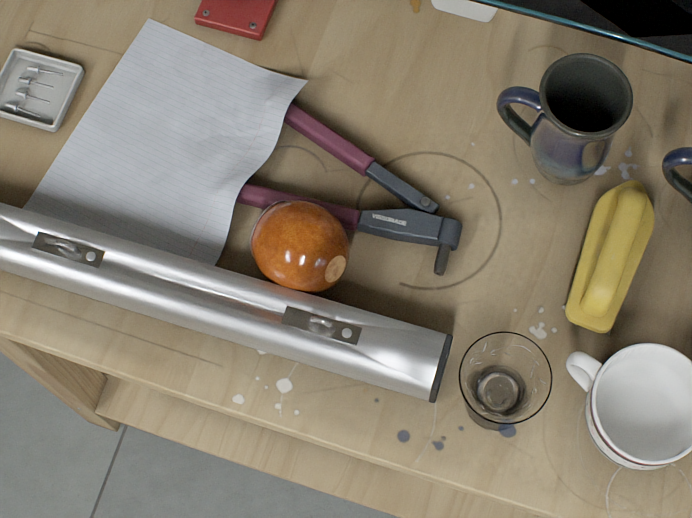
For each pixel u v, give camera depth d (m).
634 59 1.134
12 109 1.132
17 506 1.779
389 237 1.063
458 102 1.121
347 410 1.012
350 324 0.981
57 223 1.026
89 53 1.156
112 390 1.682
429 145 1.105
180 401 1.673
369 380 1.008
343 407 1.013
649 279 1.048
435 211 1.066
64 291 1.061
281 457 1.639
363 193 1.088
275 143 1.089
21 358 1.387
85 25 1.169
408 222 1.051
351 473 1.627
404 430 1.003
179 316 1.009
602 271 0.964
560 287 1.048
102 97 1.135
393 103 1.123
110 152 1.112
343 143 1.082
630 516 0.969
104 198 1.094
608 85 0.981
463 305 1.044
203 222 1.079
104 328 1.046
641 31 0.985
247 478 1.788
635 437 0.988
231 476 1.790
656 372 0.995
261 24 1.145
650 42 0.981
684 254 1.056
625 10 0.994
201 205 1.085
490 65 1.136
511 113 1.041
